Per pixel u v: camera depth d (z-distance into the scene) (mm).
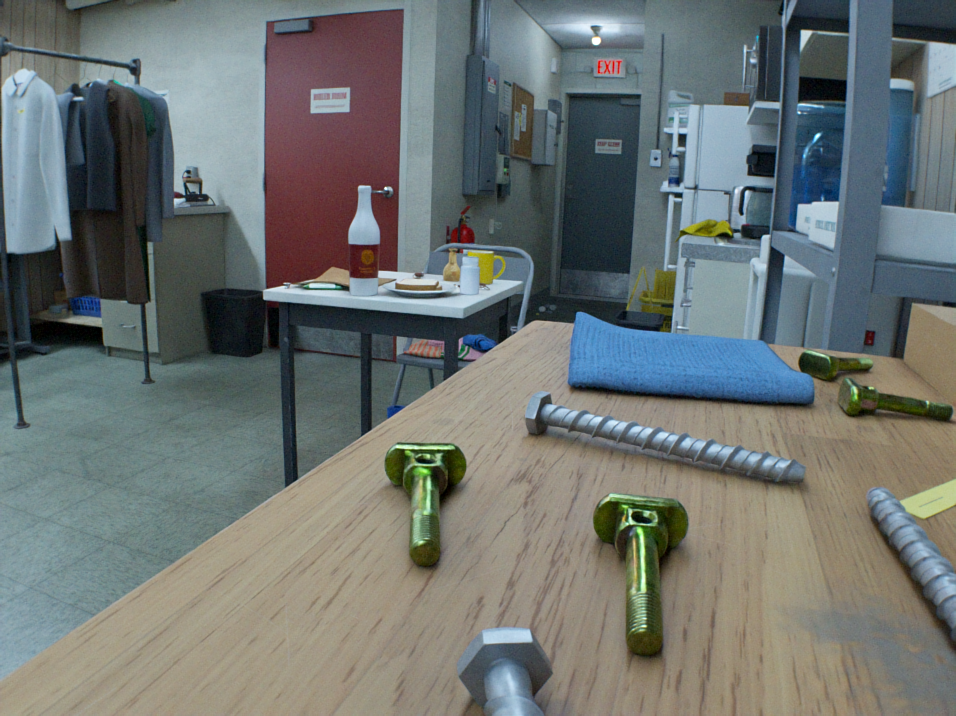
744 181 2879
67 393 3311
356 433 2956
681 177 4797
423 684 163
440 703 156
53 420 2914
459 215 4340
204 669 162
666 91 4698
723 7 4437
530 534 241
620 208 6861
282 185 4162
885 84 572
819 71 2052
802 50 1813
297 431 2948
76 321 4121
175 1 4117
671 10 4557
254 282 4372
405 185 3900
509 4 4835
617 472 298
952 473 298
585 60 6505
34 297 4450
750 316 1752
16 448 2568
